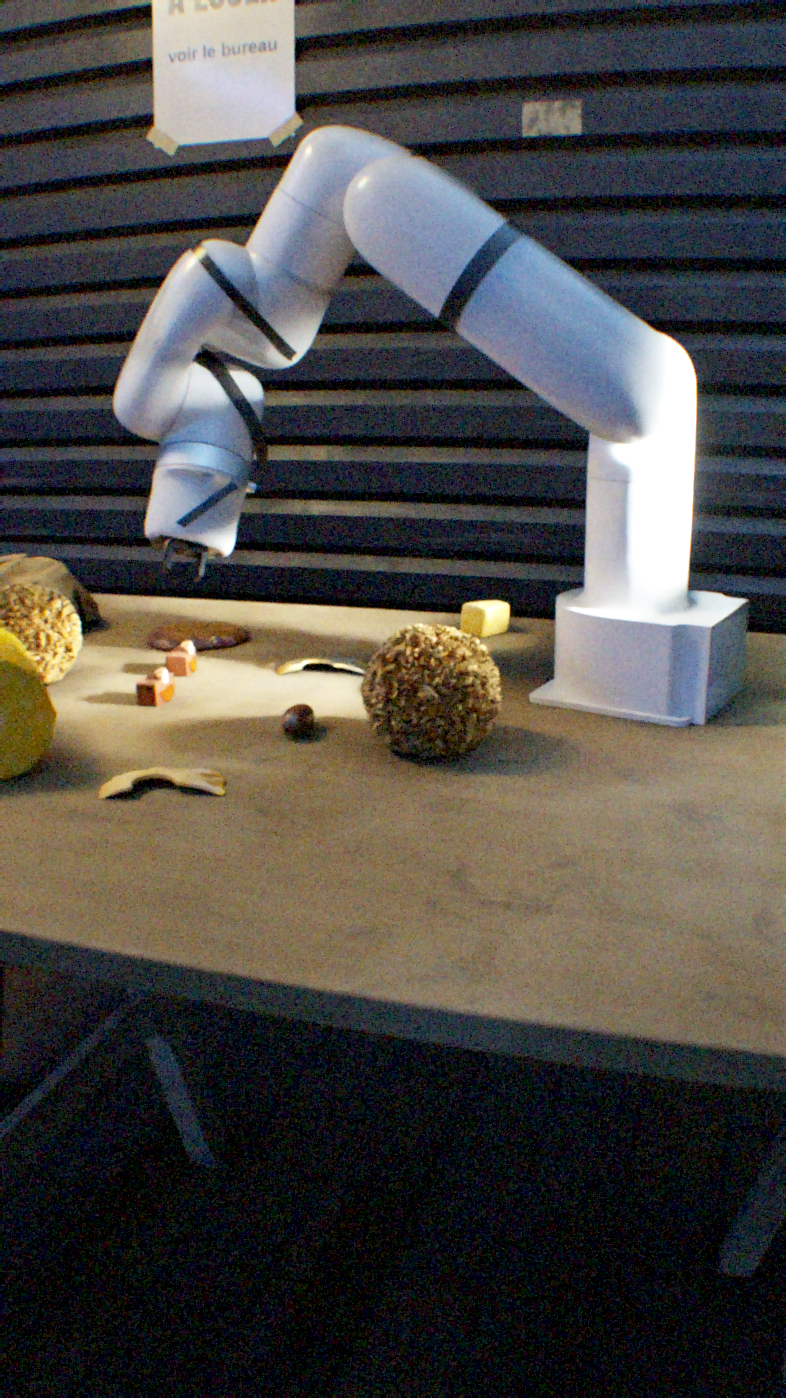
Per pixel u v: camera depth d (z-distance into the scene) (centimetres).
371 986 47.7
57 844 61.6
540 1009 45.8
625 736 78.3
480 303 69.4
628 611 82.0
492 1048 46.0
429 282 70.2
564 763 73.4
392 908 54.5
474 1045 46.3
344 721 82.1
